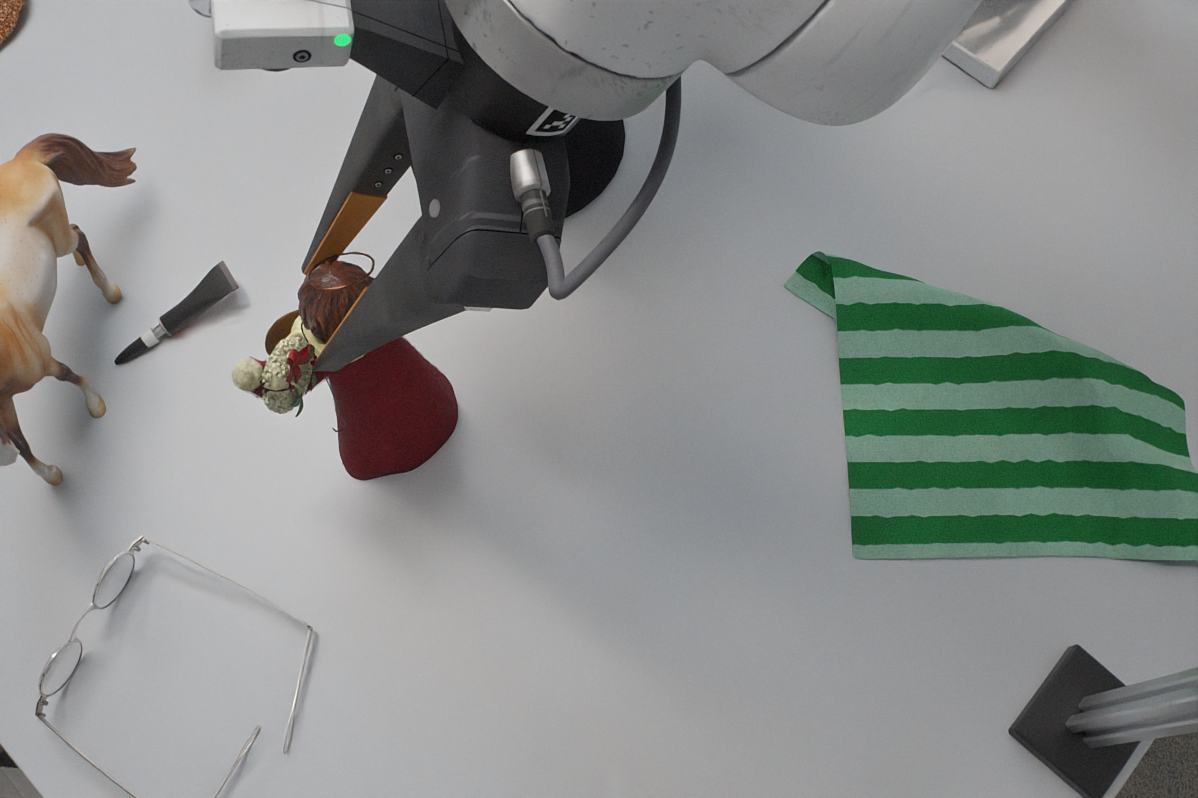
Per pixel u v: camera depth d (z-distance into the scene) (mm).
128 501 566
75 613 544
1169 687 423
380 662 536
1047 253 617
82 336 601
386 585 550
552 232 304
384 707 528
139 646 538
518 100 296
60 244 522
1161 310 604
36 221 497
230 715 526
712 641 539
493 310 604
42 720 504
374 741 522
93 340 600
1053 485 564
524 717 526
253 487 568
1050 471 567
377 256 617
